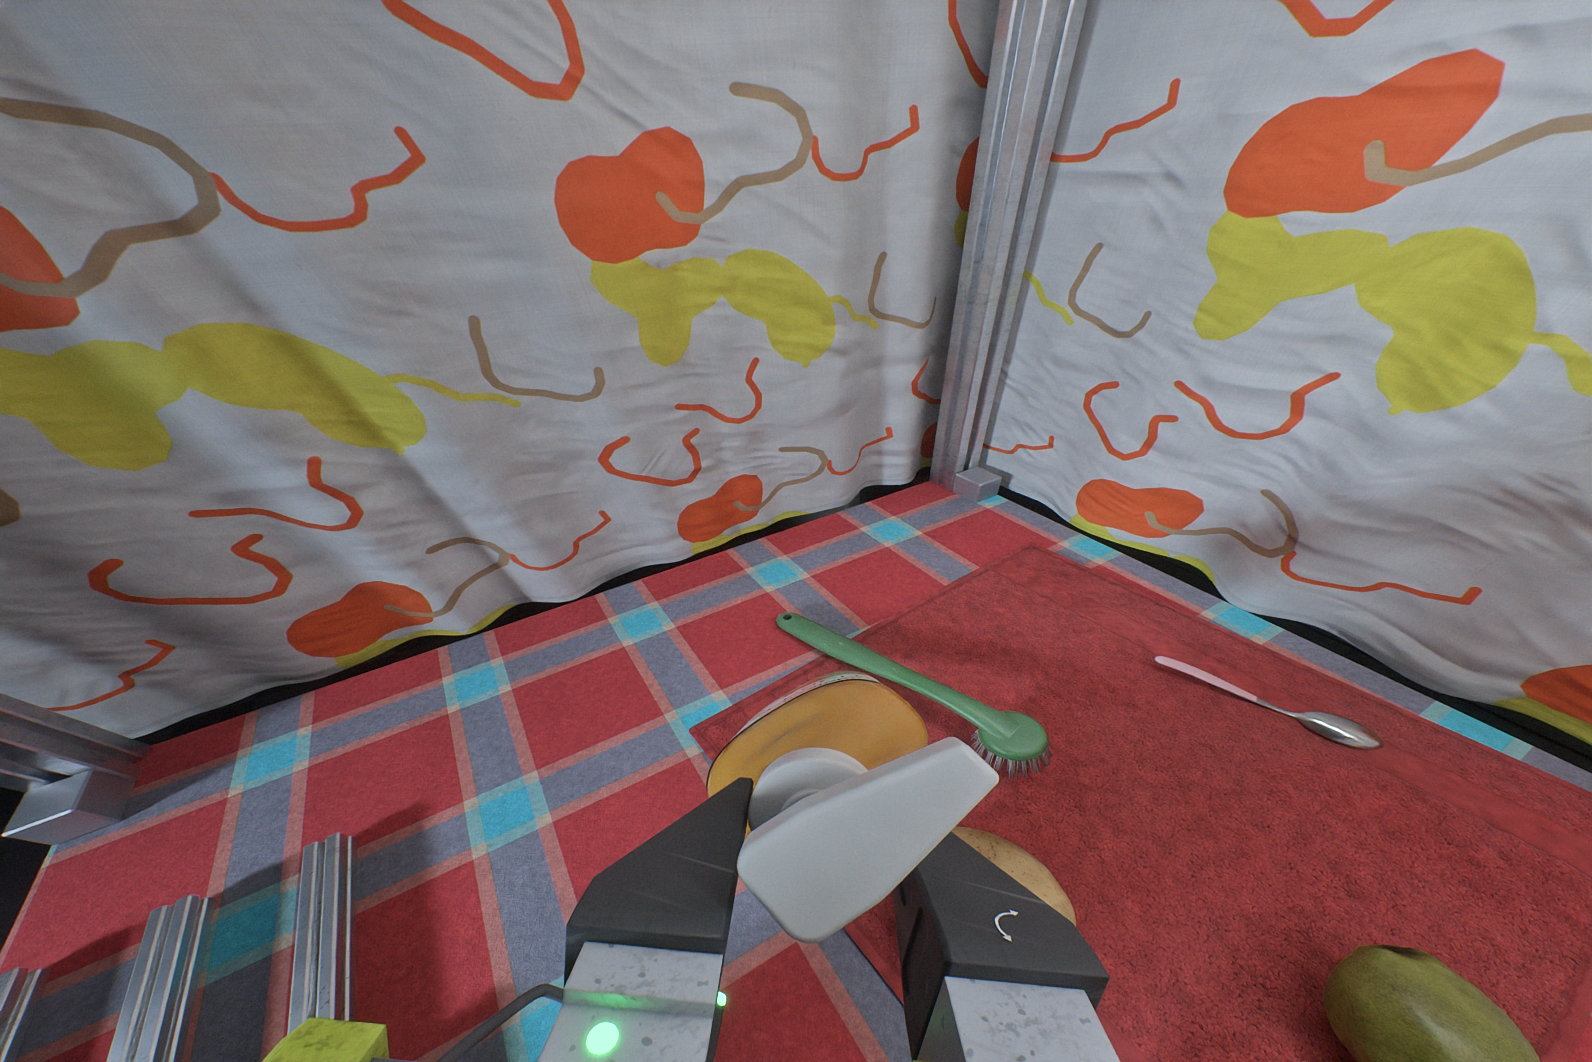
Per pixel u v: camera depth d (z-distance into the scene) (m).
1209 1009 0.262
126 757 0.417
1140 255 0.427
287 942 0.314
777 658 0.469
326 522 0.396
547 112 0.303
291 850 0.358
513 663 0.485
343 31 0.257
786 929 0.089
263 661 0.450
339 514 0.392
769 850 0.093
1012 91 0.384
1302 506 0.414
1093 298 0.471
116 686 0.413
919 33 0.367
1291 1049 0.249
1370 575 0.405
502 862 0.343
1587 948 0.272
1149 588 0.512
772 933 0.302
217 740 0.436
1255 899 0.298
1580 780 0.342
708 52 0.326
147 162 0.258
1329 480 0.392
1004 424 0.623
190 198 0.270
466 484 0.424
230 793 0.396
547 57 0.289
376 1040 0.083
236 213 0.276
